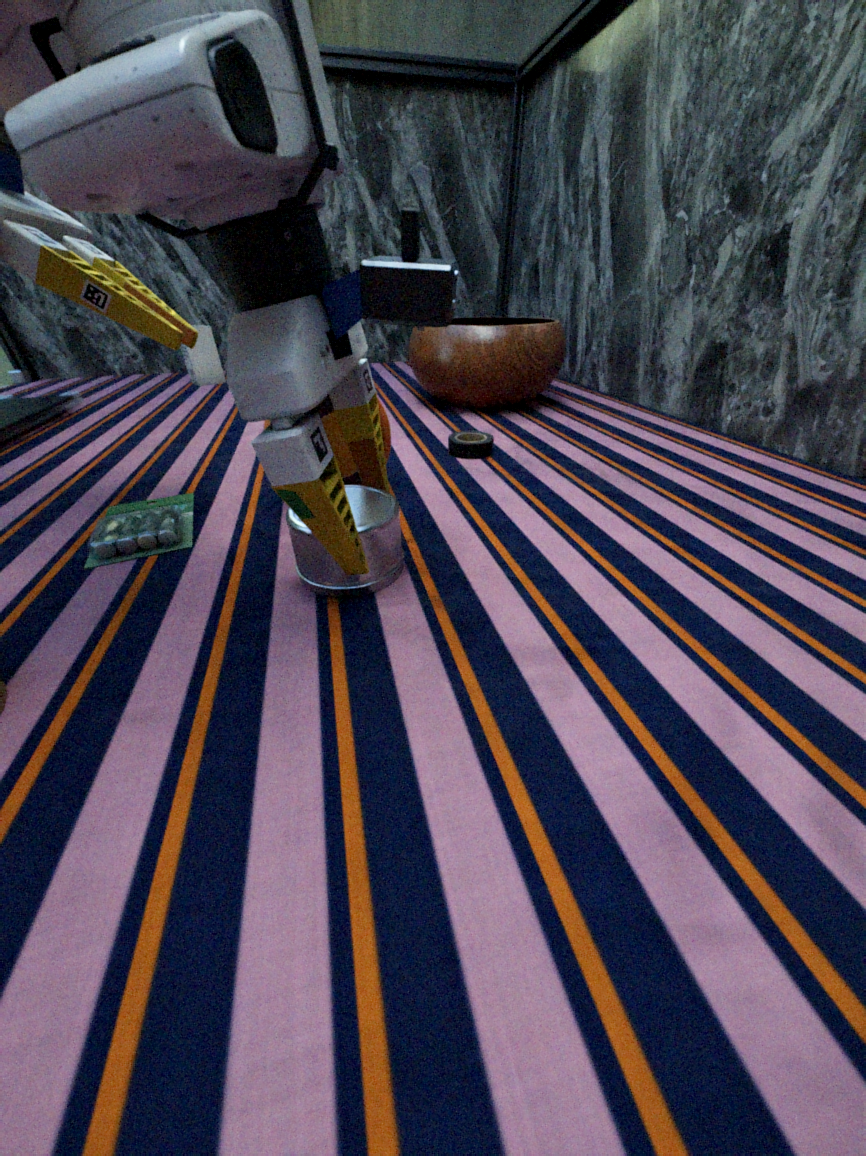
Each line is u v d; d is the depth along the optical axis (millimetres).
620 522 373
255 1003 124
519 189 1023
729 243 547
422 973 129
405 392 855
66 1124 106
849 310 437
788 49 453
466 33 1236
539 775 181
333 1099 109
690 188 589
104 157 114
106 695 219
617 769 182
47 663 239
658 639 249
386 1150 102
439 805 170
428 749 191
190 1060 115
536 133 921
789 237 480
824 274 453
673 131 600
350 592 282
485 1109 107
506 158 1006
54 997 125
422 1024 120
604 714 206
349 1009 122
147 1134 105
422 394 837
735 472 470
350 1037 118
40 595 293
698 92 556
